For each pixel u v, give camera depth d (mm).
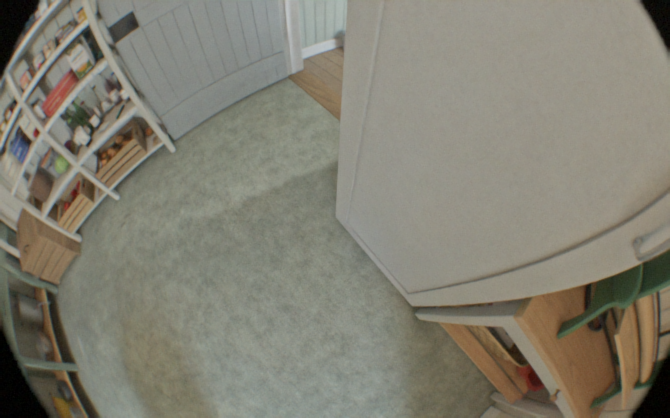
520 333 353
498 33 147
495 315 416
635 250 78
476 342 713
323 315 949
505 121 209
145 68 804
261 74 1467
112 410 422
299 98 1538
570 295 297
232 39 1085
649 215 59
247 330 893
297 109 1485
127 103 875
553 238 216
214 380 756
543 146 180
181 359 775
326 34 1729
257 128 1401
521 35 128
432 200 425
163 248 1025
